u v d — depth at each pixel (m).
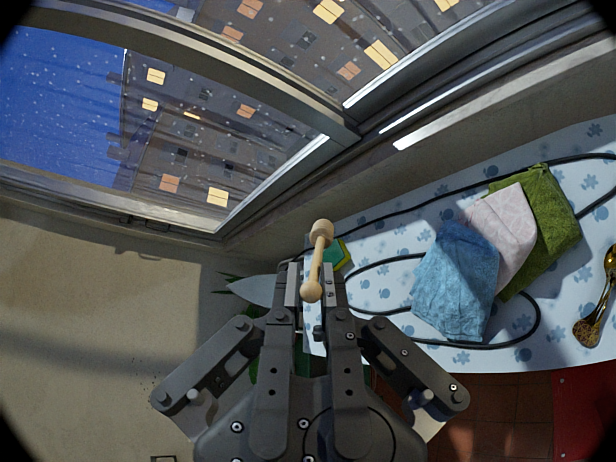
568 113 0.226
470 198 0.350
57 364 0.529
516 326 0.247
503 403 0.696
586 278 0.177
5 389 0.298
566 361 0.170
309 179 0.561
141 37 0.204
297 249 1.052
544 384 0.581
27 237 0.564
